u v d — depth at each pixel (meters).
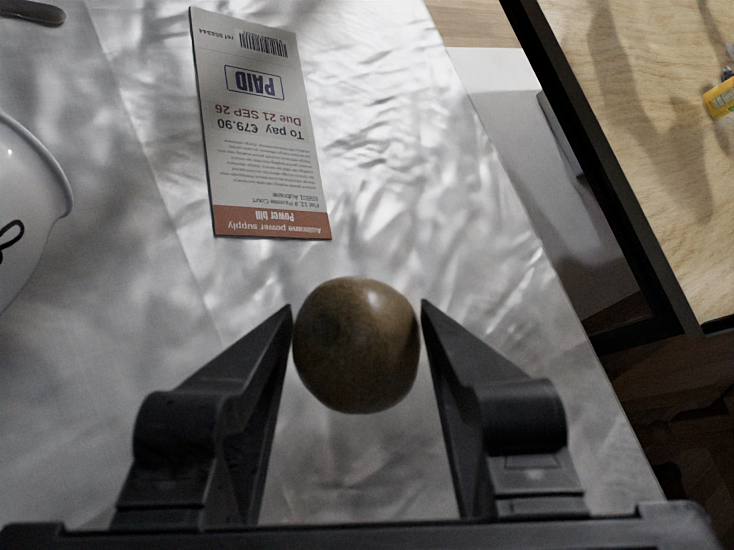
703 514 0.116
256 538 0.114
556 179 1.895
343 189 0.501
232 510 0.141
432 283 0.518
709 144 1.344
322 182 0.491
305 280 0.449
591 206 1.952
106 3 0.439
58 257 0.359
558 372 0.567
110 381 0.350
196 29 0.473
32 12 0.401
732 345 1.307
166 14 0.465
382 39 0.599
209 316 0.398
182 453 0.129
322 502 0.395
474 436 0.168
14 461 0.311
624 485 0.562
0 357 0.324
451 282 0.531
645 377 1.364
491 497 0.123
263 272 0.432
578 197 1.928
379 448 0.433
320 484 0.399
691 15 1.587
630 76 1.242
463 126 0.621
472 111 0.638
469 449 0.165
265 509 0.373
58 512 0.314
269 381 0.180
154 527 0.116
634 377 1.410
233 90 0.472
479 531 0.114
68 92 0.398
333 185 0.496
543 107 1.992
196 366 0.381
